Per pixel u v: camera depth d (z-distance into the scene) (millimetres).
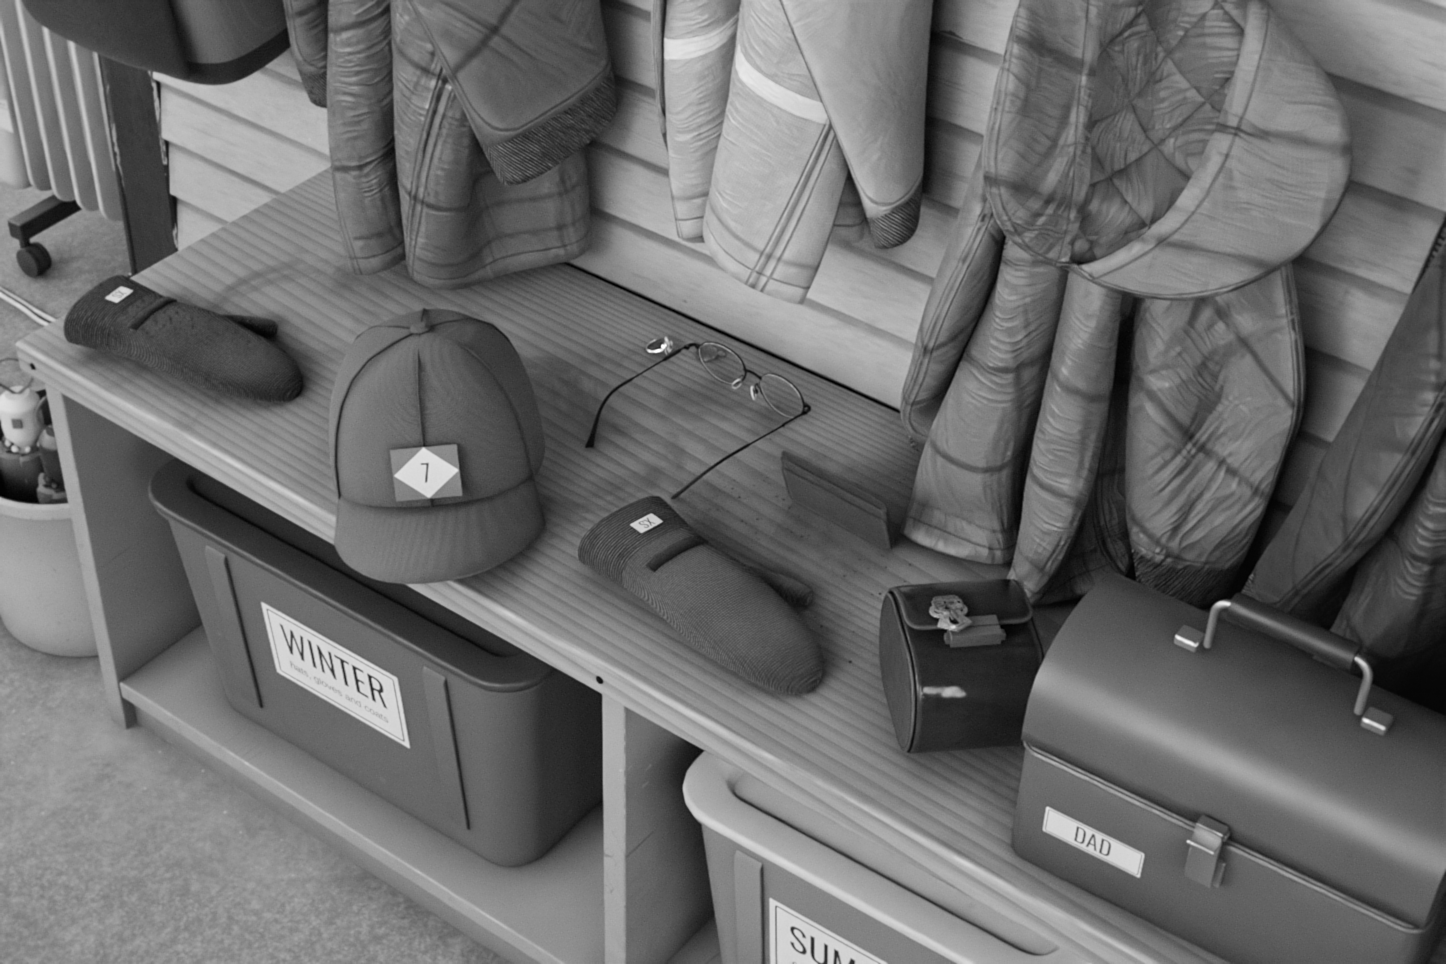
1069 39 1374
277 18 1997
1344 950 1351
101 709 2217
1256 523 1640
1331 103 1384
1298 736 1333
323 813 2032
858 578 1703
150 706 2139
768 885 1701
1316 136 1389
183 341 1858
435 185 1864
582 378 1897
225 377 1841
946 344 1639
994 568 1717
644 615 1663
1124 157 1466
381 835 2011
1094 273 1471
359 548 1688
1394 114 1475
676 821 1810
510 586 1684
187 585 2184
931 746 1531
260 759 2080
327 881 2051
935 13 1656
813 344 1908
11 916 2006
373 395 1684
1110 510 1720
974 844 1493
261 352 1867
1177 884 1406
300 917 2016
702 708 1587
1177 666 1374
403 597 1874
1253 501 1627
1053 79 1375
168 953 1979
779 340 1929
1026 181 1398
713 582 1635
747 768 1574
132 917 2010
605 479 1789
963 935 1597
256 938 1996
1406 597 1467
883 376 1876
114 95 2352
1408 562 1459
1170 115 1453
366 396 1687
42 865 2054
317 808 2035
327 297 1981
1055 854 1458
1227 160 1414
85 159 2734
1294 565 1564
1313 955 1368
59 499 2171
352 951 1988
